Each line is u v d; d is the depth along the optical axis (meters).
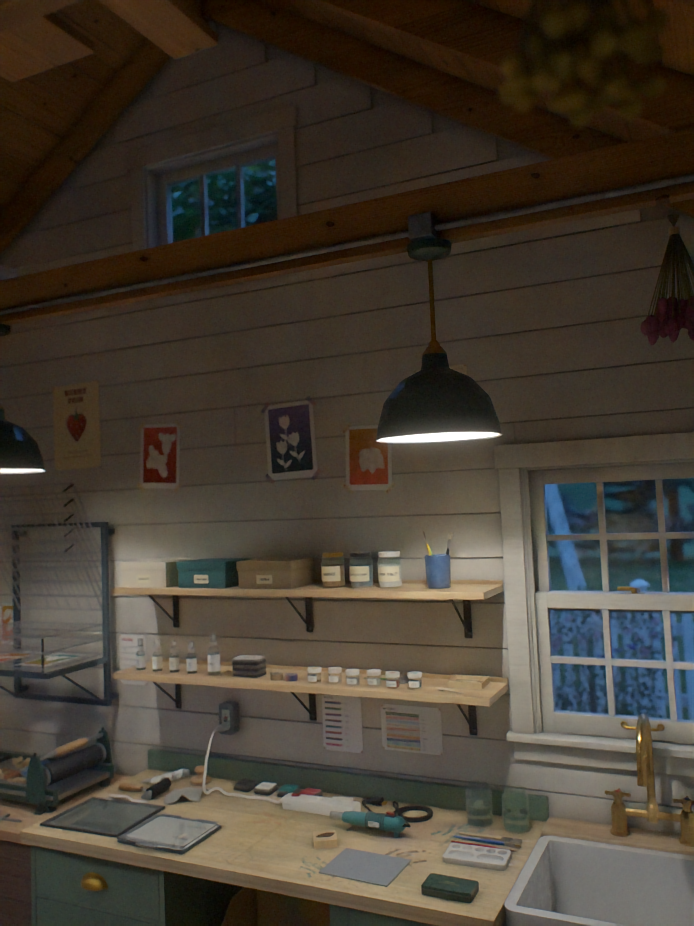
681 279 1.740
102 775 2.940
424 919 1.915
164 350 3.098
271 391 2.882
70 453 3.284
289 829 2.408
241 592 2.644
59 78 3.073
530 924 1.868
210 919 2.478
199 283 2.228
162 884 2.297
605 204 1.761
